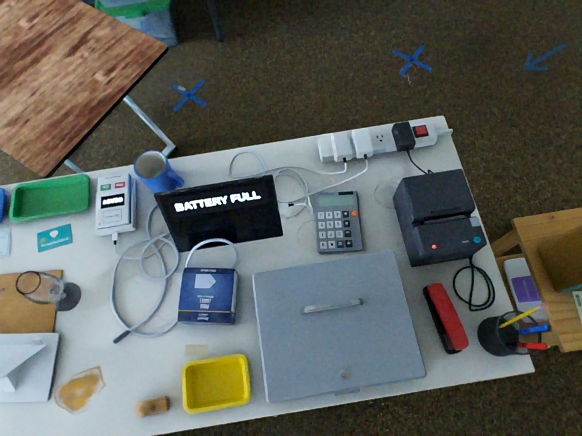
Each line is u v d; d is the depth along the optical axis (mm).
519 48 2248
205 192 812
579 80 2149
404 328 765
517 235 1268
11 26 1494
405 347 752
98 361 862
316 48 2321
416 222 844
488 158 2005
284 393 734
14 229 988
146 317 881
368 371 740
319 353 756
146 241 959
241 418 808
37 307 908
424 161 1000
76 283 929
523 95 2132
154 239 940
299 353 758
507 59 2224
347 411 1618
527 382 1624
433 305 863
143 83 2290
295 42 2345
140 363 856
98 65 1403
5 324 897
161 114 2204
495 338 766
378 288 796
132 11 2065
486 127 2071
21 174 2107
